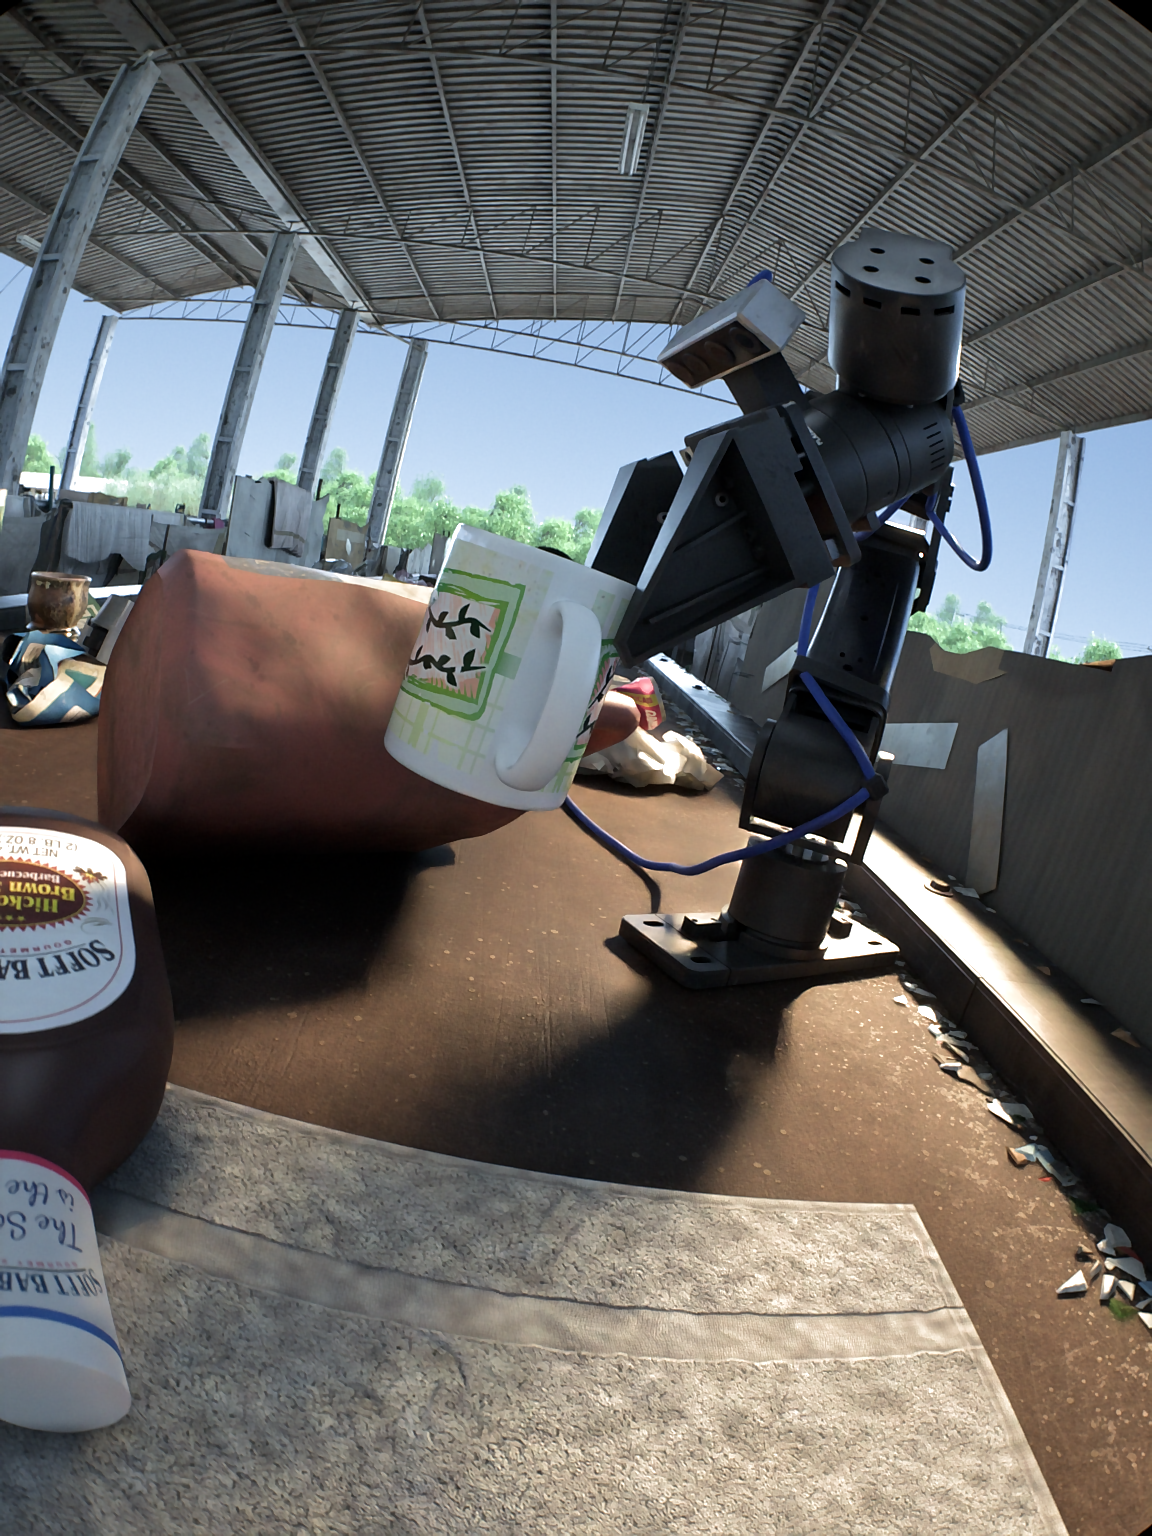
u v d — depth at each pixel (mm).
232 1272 191
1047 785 605
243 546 2233
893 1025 453
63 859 261
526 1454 154
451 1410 164
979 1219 278
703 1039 401
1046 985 460
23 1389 107
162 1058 221
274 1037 320
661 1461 157
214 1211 212
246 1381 155
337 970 388
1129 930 457
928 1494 142
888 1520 134
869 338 308
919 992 502
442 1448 151
